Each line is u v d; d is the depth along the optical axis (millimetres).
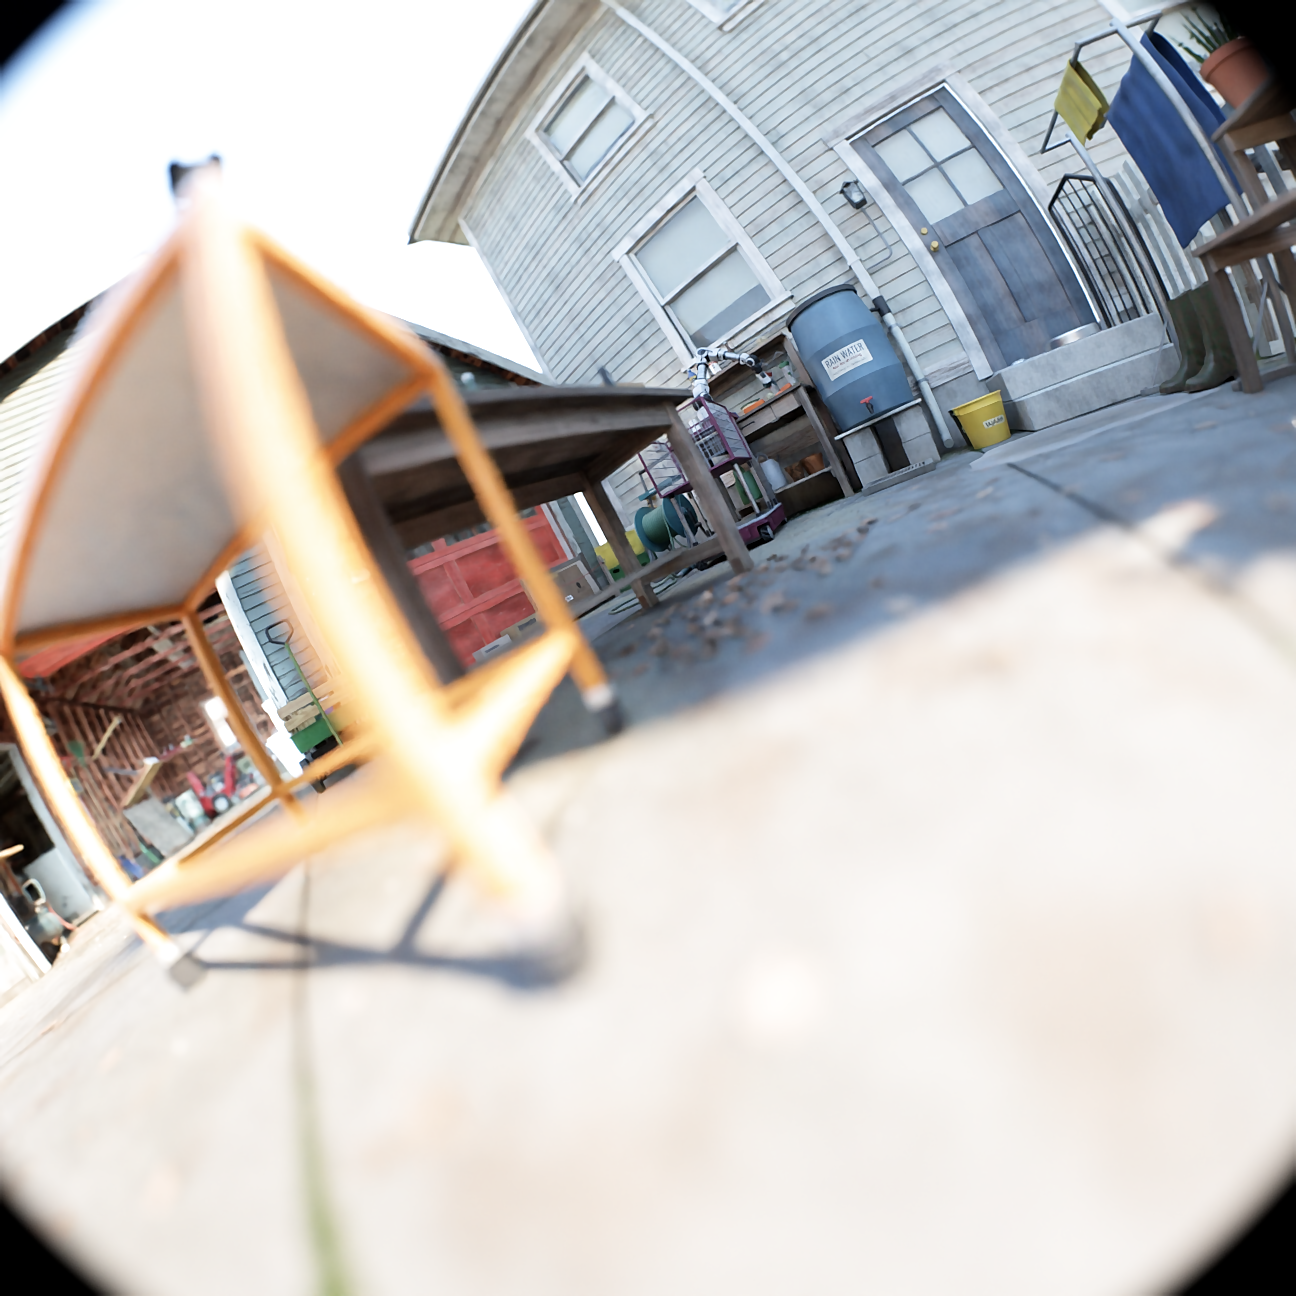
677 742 548
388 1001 267
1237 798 81
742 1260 53
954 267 1660
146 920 323
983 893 161
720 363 2948
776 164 1784
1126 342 967
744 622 938
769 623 836
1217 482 256
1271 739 78
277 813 1749
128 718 4208
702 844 335
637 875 333
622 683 963
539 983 250
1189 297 469
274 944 422
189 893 258
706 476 1516
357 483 654
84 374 144
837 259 2052
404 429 744
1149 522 319
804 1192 74
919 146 1315
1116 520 379
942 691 344
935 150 1276
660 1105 136
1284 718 75
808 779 345
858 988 156
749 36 1216
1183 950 62
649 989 215
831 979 169
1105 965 86
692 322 3022
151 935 318
